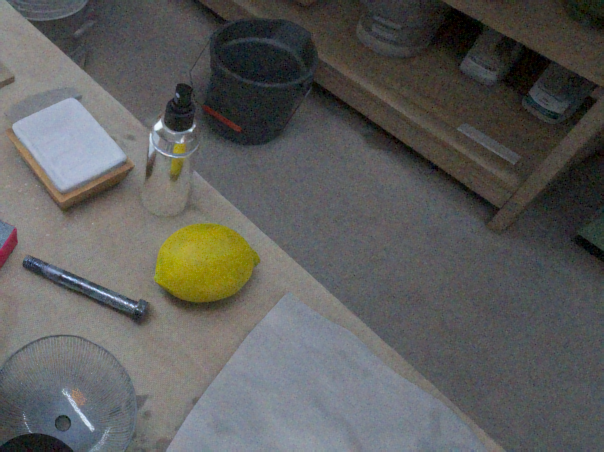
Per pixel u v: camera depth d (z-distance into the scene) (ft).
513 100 5.792
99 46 7.233
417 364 4.798
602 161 5.986
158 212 2.240
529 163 5.323
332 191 5.847
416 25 5.871
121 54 7.136
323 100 6.593
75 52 6.529
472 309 5.069
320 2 6.786
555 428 4.480
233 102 5.886
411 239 5.498
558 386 4.665
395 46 6.103
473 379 4.714
